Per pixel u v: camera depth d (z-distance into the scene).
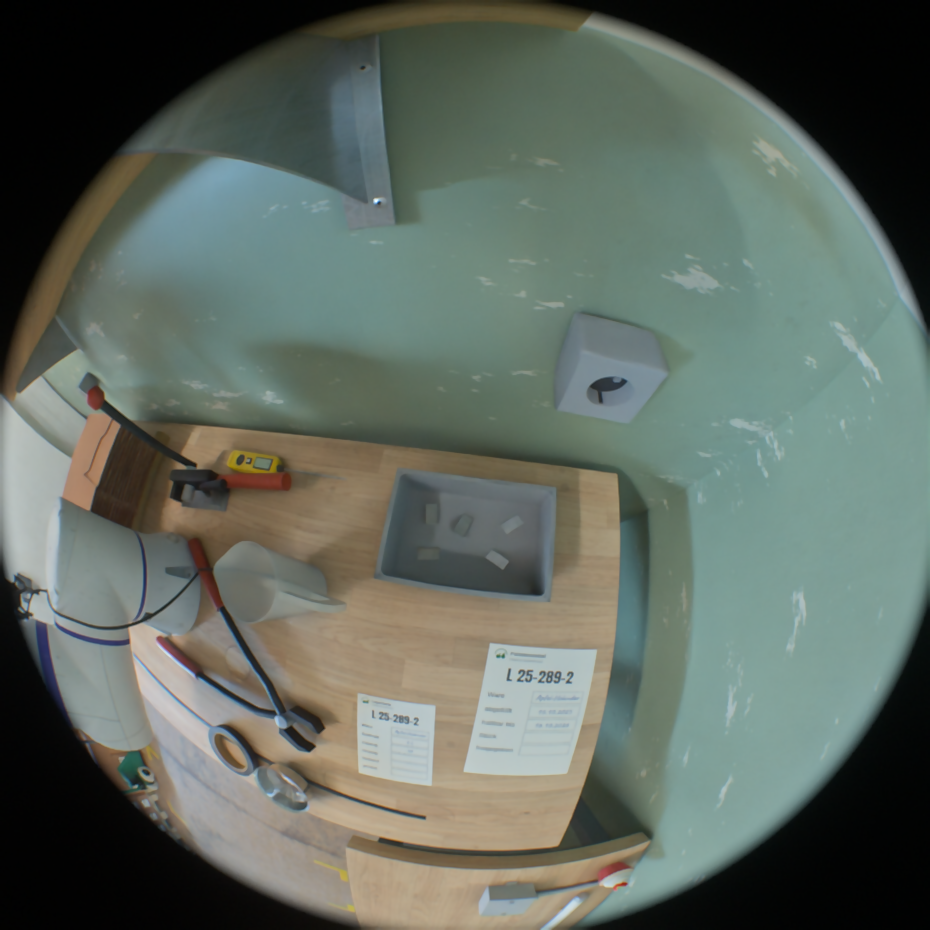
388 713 0.281
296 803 0.169
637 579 0.618
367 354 0.292
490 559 0.368
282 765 0.207
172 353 0.273
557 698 0.293
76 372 0.243
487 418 0.384
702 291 0.154
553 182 0.115
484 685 0.303
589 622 0.336
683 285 0.157
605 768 0.408
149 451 0.371
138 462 0.340
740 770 0.103
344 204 0.127
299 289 0.208
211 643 0.290
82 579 0.097
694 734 0.240
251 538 0.370
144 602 0.207
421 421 0.412
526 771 0.243
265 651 0.301
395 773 0.237
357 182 0.107
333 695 0.286
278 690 0.277
